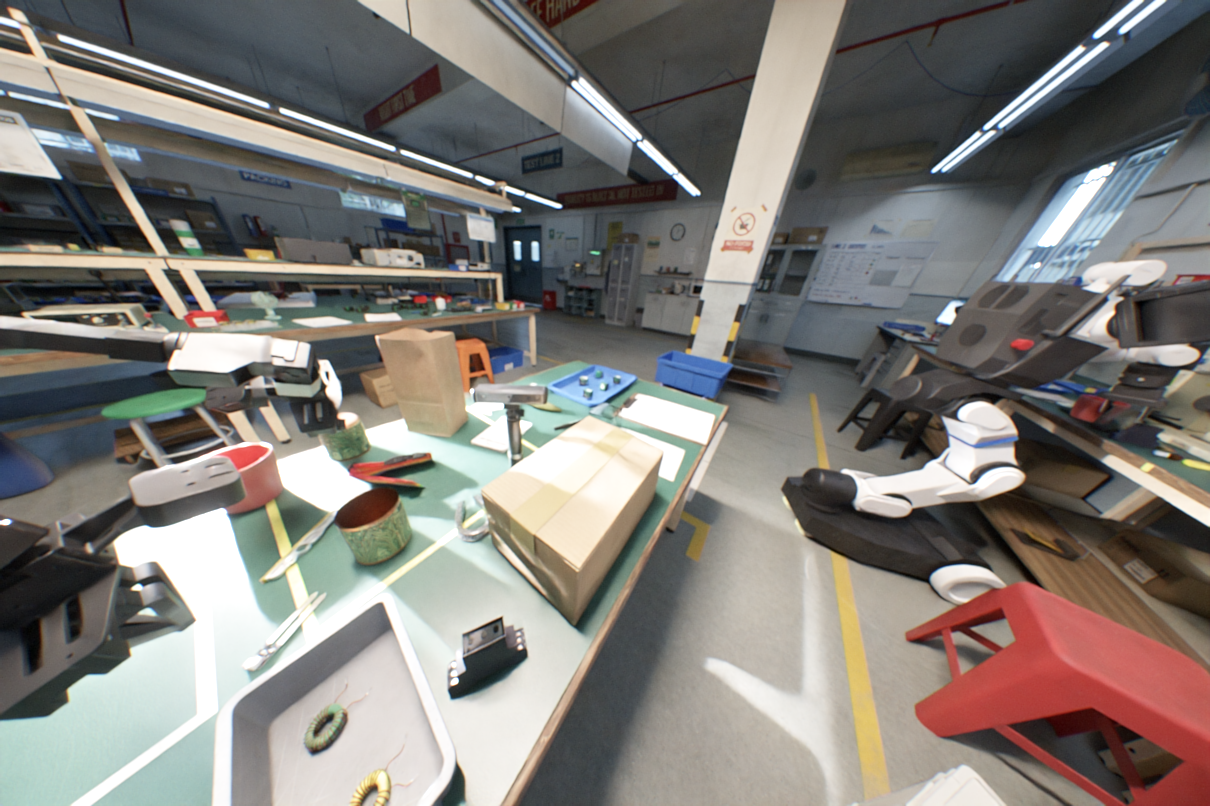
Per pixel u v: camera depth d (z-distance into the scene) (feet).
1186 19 5.351
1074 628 2.202
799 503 4.599
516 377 10.073
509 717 0.952
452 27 5.081
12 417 6.039
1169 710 1.776
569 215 22.392
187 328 4.867
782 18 5.000
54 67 3.590
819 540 4.491
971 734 2.635
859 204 12.909
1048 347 2.757
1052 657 2.057
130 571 0.730
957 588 3.652
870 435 6.839
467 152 19.213
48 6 9.285
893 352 9.988
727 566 3.971
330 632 0.978
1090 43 5.028
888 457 6.880
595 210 21.001
